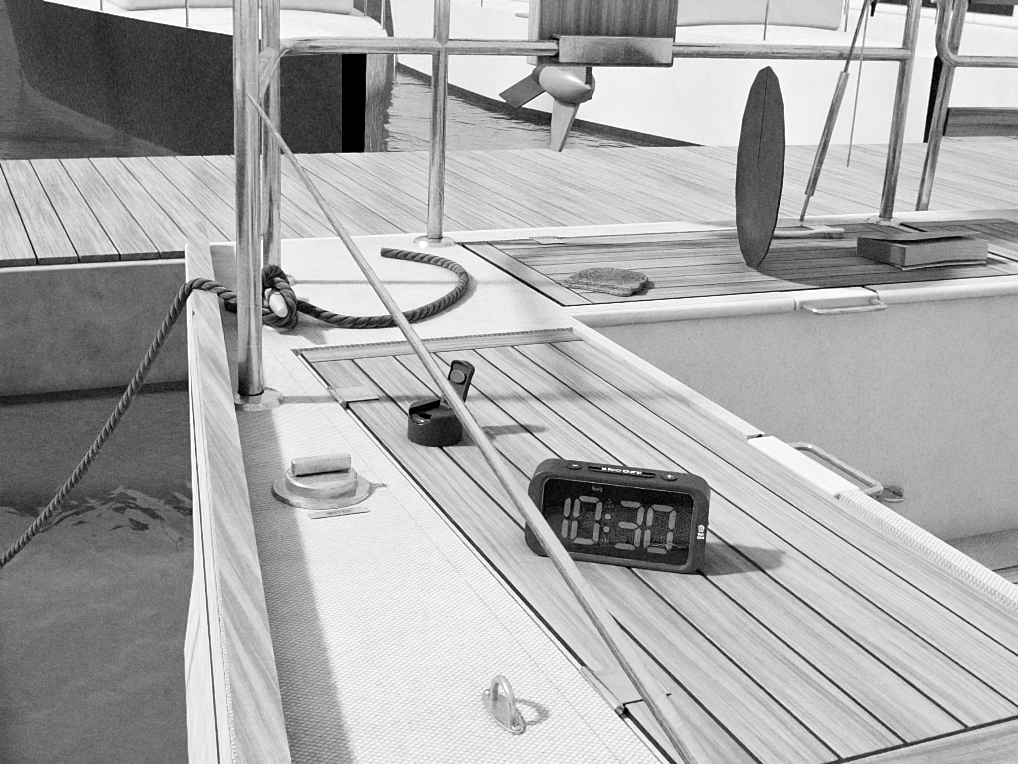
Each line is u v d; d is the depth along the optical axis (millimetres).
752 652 908
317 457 1125
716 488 1181
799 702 849
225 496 1026
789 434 1930
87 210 5568
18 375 4816
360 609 939
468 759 774
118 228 5271
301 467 1118
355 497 1115
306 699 826
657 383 1470
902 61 2315
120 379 4973
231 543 948
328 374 1433
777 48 2195
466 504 1122
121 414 1724
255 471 1168
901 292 1922
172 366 5039
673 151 7972
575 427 1316
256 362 1320
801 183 7084
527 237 2138
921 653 916
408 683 849
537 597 970
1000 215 2535
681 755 254
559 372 1477
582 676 868
